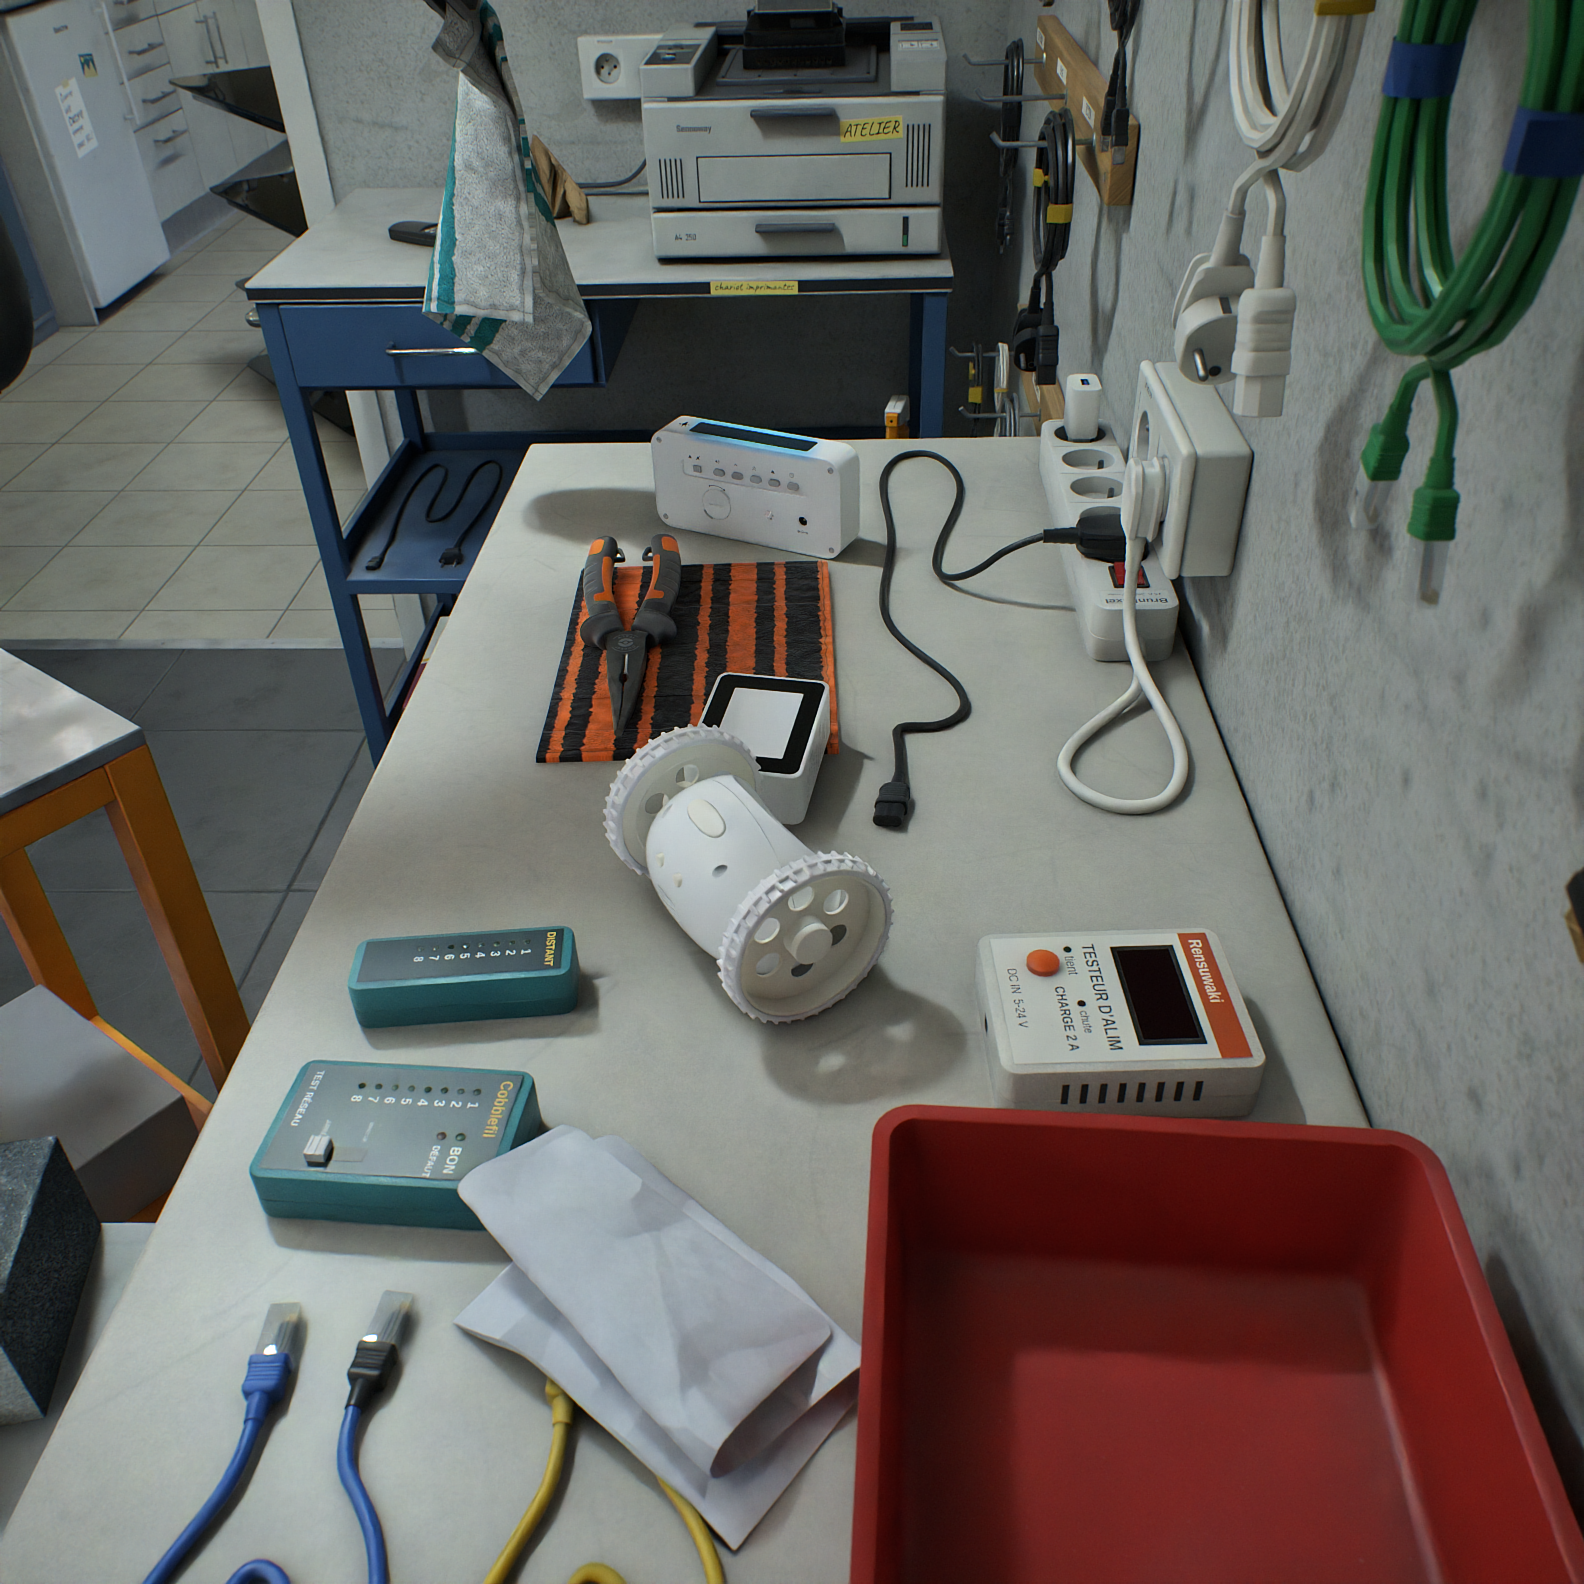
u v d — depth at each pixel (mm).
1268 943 693
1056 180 1151
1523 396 475
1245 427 806
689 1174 589
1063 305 1506
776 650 930
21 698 1185
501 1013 663
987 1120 512
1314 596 685
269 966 2030
